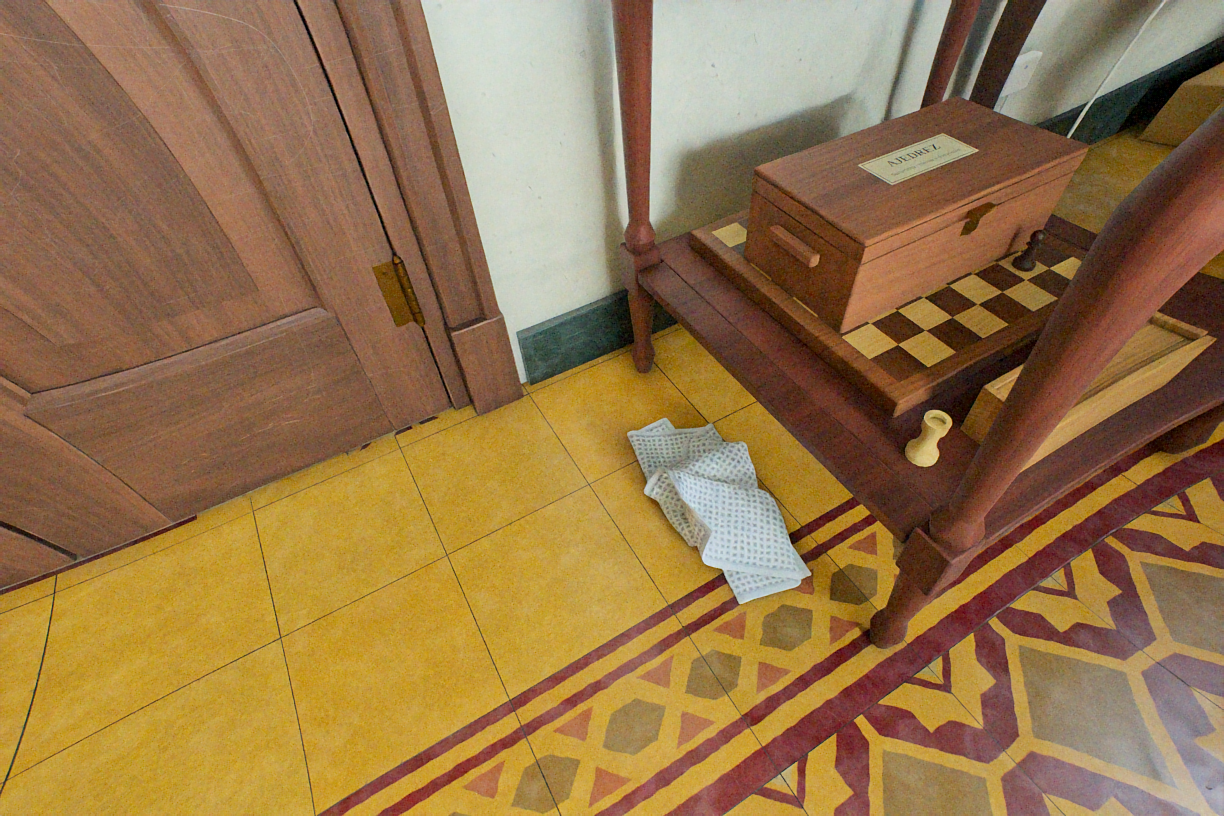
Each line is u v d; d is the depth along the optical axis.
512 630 0.704
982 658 0.666
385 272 0.729
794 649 0.679
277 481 0.853
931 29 0.925
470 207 0.702
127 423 0.692
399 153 0.635
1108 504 0.783
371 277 0.725
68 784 0.637
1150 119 1.400
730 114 0.837
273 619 0.723
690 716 0.638
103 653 0.710
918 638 0.682
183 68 0.538
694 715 0.639
